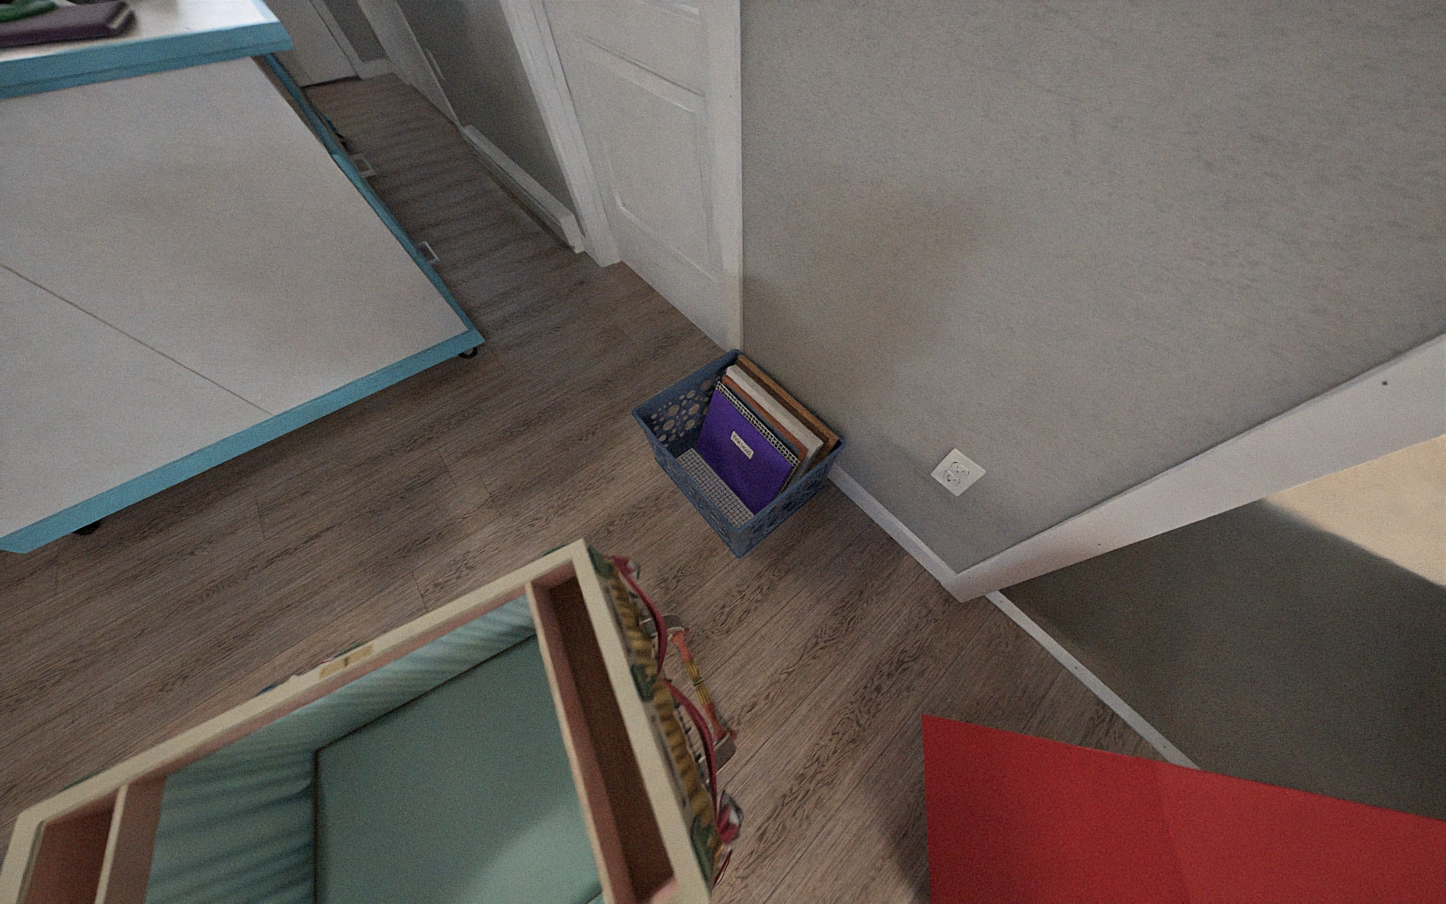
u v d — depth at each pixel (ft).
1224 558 3.589
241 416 3.664
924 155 1.664
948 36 1.388
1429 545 3.660
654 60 2.960
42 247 2.474
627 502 3.861
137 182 2.539
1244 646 3.207
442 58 6.282
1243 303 1.208
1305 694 3.032
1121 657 3.162
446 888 1.131
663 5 2.617
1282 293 1.140
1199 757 2.826
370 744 1.306
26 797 2.689
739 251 3.005
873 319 2.396
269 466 4.060
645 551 3.604
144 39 2.225
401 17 6.603
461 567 3.521
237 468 4.046
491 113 5.929
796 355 3.265
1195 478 1.524
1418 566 3.557
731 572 3.507
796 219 2.420
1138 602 3.384
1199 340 1.331
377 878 1.141
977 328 1.916
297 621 3.281
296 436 4.257
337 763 1.279
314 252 3.269
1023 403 1.951
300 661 3.126
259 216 2.956
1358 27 0.856
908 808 2.675
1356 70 0.883
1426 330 0.997
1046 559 2.346
